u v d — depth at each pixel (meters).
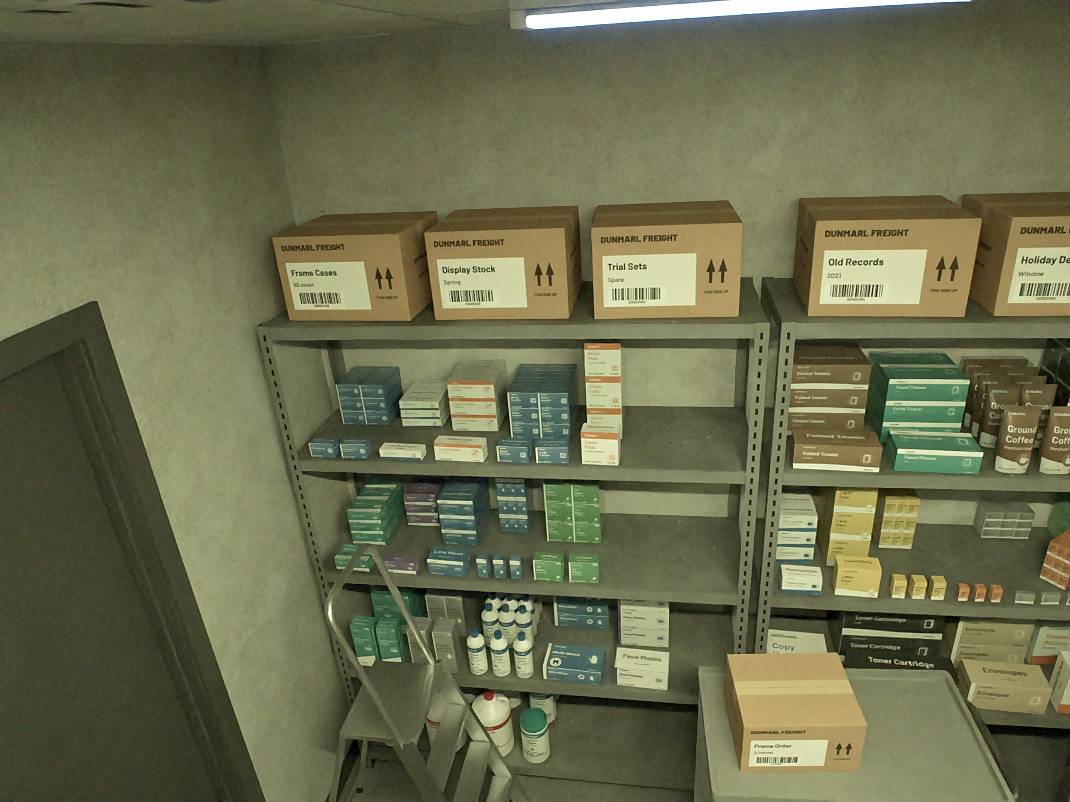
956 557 2.401
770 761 1.924
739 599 2.312
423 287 2.229
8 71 1.375
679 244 1.924
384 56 2.218
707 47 2.067
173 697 1.989
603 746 2.887
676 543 2.577
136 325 1.739
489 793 2.622
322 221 2.290
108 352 1.629
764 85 2.085
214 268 2.043
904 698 2.132
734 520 2.682
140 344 1.753
